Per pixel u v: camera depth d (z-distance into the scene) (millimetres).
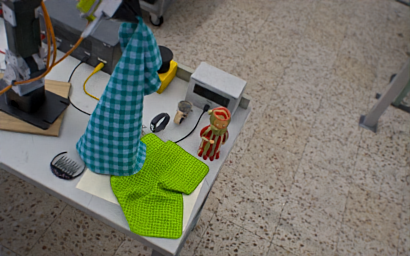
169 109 1341
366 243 2129
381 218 2256
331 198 2271
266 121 2553
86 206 1058
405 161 2590
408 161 2596
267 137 2466
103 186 1106
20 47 1023
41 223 1826
